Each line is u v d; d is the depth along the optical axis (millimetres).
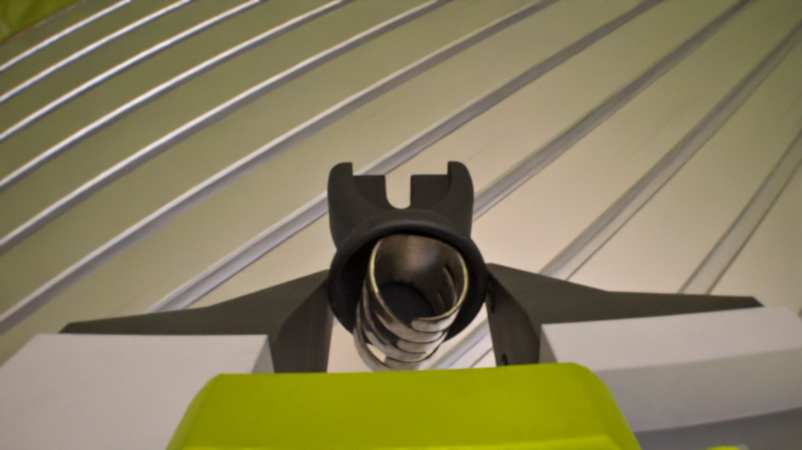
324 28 333
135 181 255
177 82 309
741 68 304
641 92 287
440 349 197
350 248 111
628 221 232
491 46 315
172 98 295
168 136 275
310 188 248
